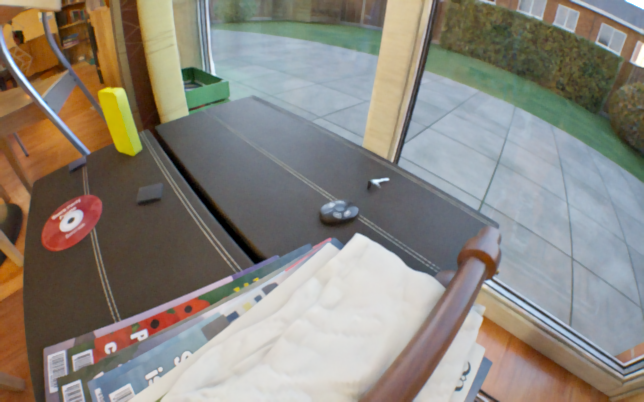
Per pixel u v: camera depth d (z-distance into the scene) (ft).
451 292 0.568
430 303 0.633
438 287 0.684
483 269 0.612
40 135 3.468
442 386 0.450
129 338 0.542
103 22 3.994
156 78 2.033
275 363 0.498
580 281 1.892
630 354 0.950
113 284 0.703
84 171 1.173
